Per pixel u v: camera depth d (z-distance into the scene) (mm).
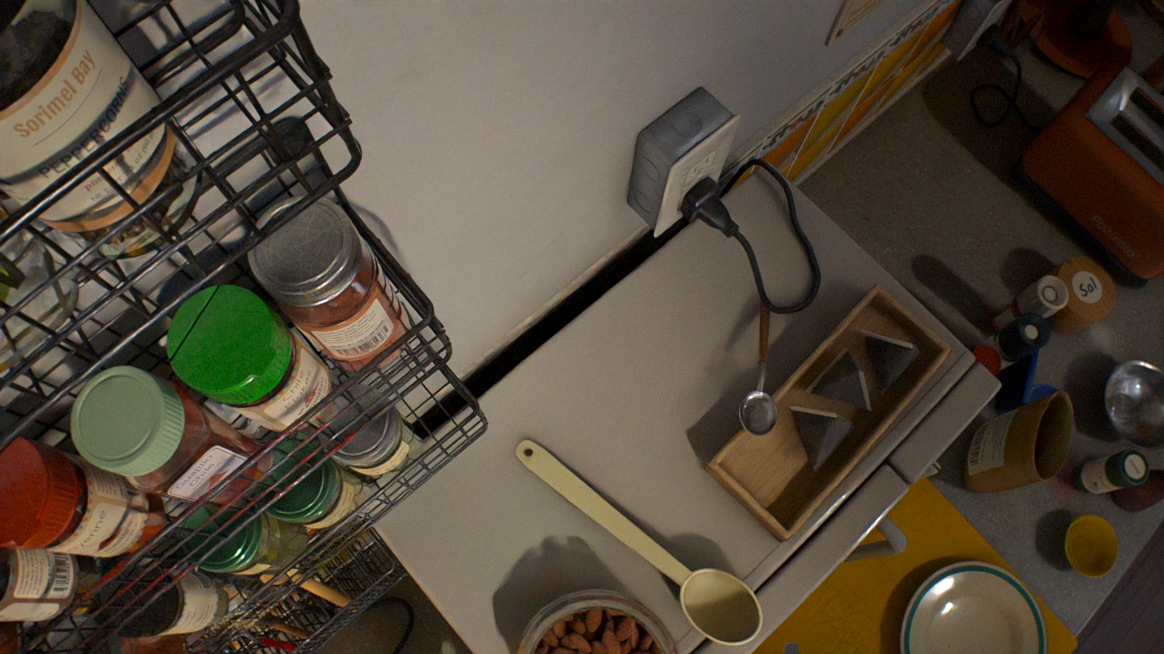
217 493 319
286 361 310
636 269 705
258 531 461
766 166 723
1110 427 938
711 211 613
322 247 298
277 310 386
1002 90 1143
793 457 638
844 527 625
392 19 294
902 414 656
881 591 894
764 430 616
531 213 538
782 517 620
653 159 567
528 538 621
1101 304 959
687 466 642
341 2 268
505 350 707
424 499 631
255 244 212
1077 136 934
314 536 716
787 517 620
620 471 640
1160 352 1009
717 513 628
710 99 570
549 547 618
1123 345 1011
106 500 313
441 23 316
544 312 716
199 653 491
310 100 227
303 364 330
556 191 539
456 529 623
